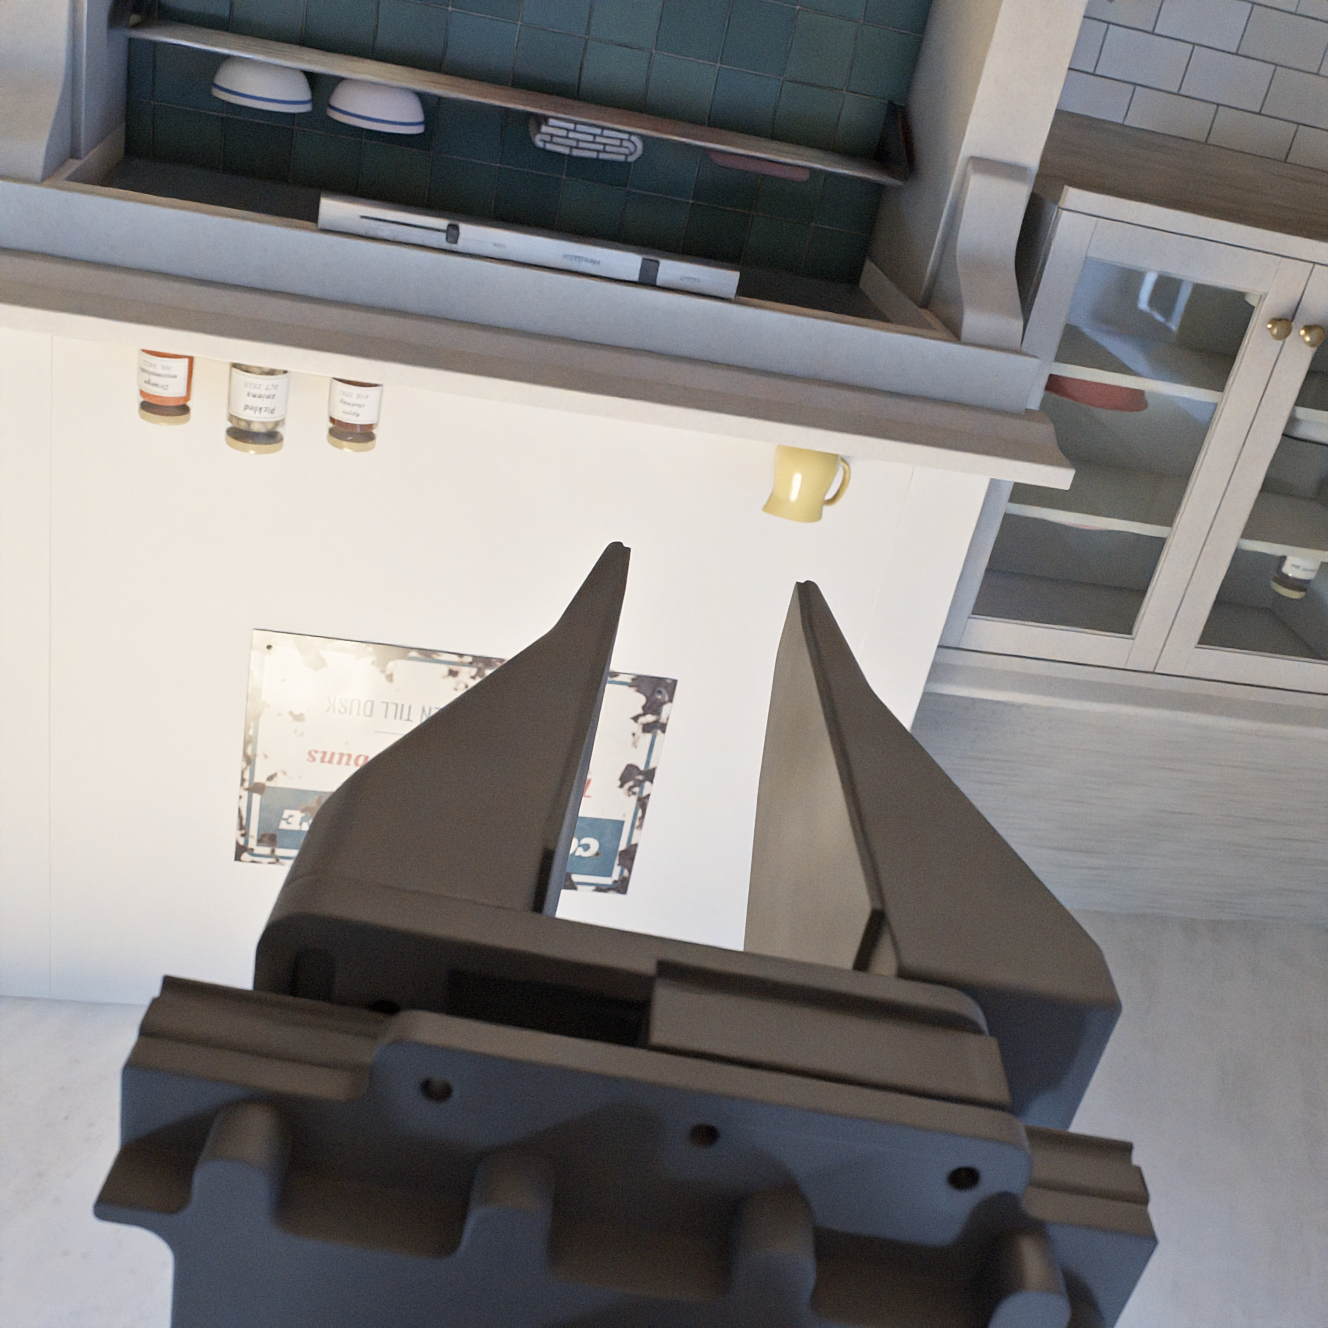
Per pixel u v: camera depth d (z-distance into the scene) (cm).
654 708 219.8
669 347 191.4
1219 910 322.4
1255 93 233.7
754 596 213.5
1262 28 228.7
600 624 16.6
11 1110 209.6
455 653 210.3
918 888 13.3
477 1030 10.6
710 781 228.3
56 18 174.6
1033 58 197.5
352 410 179.8
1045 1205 11.2
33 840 215.2
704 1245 11.2
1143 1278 227.5
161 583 198.6
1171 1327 220.0
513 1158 10.7
